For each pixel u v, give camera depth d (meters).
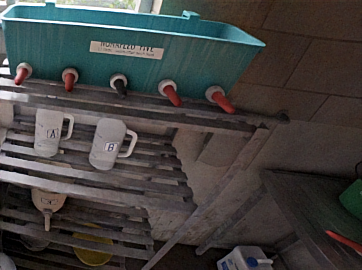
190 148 1.064
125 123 1.087
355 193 0.745
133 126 1.084
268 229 1.222
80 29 0.620
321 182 0.878
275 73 0.775
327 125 0.806
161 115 0.592
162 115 0.592
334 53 0.672
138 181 0.849
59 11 0.783
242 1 0.695
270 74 0.783
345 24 0.622
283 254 1.182
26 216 1.164
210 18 0.756
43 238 1.066
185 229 0.776
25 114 1.215
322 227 0.714
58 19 0.797
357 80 0.691
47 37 0.660
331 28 0.639
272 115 0.862
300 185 0.875
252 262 1.104
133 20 0.734
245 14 0.712
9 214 1.174
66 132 1.092
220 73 0.582
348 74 0.690
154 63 0.621
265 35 0.723
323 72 0.714
